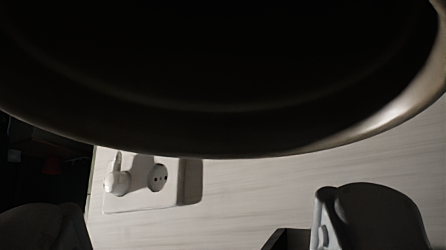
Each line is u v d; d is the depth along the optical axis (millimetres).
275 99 330
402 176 384
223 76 344
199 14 349
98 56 306
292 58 325
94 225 630
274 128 328
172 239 529
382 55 260
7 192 3191
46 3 262
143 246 556
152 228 556
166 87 336
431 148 376
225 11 350
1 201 3143
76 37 290
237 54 345
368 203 55
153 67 334
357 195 57
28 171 3098
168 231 537
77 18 290
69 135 289
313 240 63
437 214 358
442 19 157
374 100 270
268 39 337
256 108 337
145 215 571
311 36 315
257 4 344
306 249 419
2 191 3163
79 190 2646
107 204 610
